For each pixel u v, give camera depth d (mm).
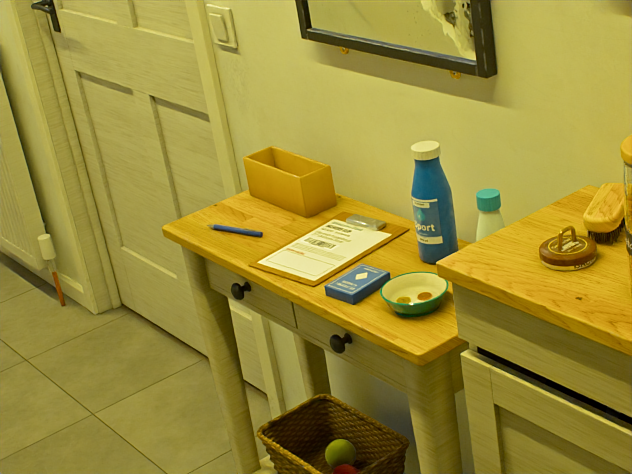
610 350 1449
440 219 2003
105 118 3454
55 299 4007
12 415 3373
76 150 3644
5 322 3911
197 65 2854
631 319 1437
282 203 2355
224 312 2437
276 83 2452
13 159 3763
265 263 2141
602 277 1541
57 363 3605
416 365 1847
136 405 3317
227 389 2497
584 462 1589
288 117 2465
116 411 3305
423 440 1919
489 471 1769
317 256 2134
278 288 2068
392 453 2387
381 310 1927
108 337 3704
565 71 1779
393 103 2155
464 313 1666
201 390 3334
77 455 3138
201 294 2402
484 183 2033
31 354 3683
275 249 2189
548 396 1584
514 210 1997
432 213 1997
